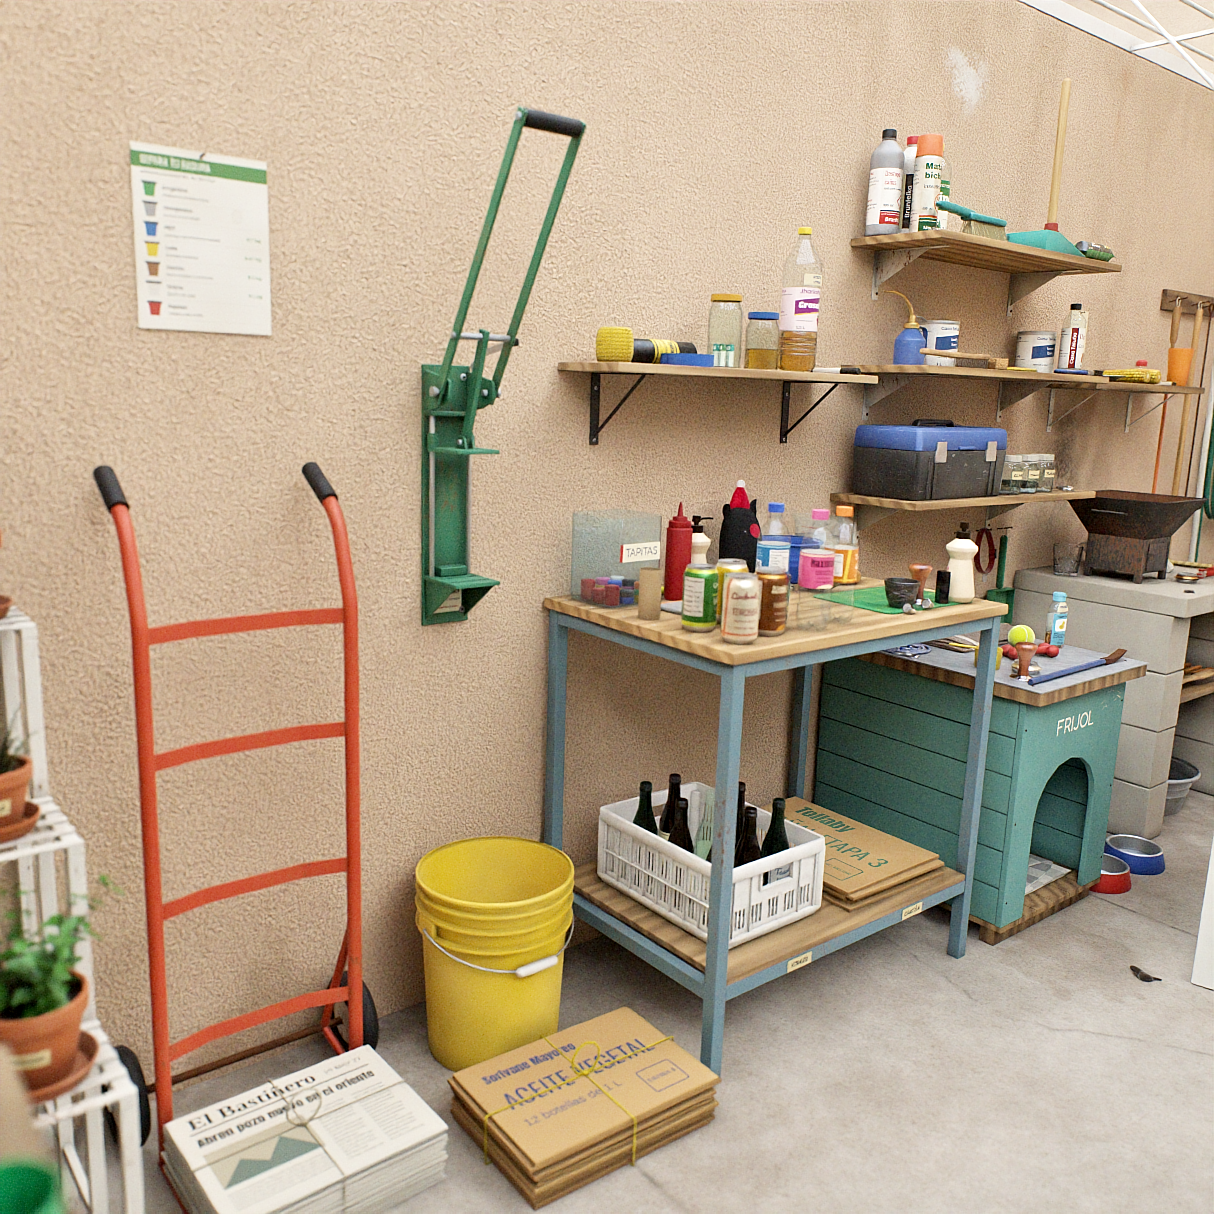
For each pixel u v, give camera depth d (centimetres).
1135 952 257.9
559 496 227.3
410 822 218.0
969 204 298.0
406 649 210.5
